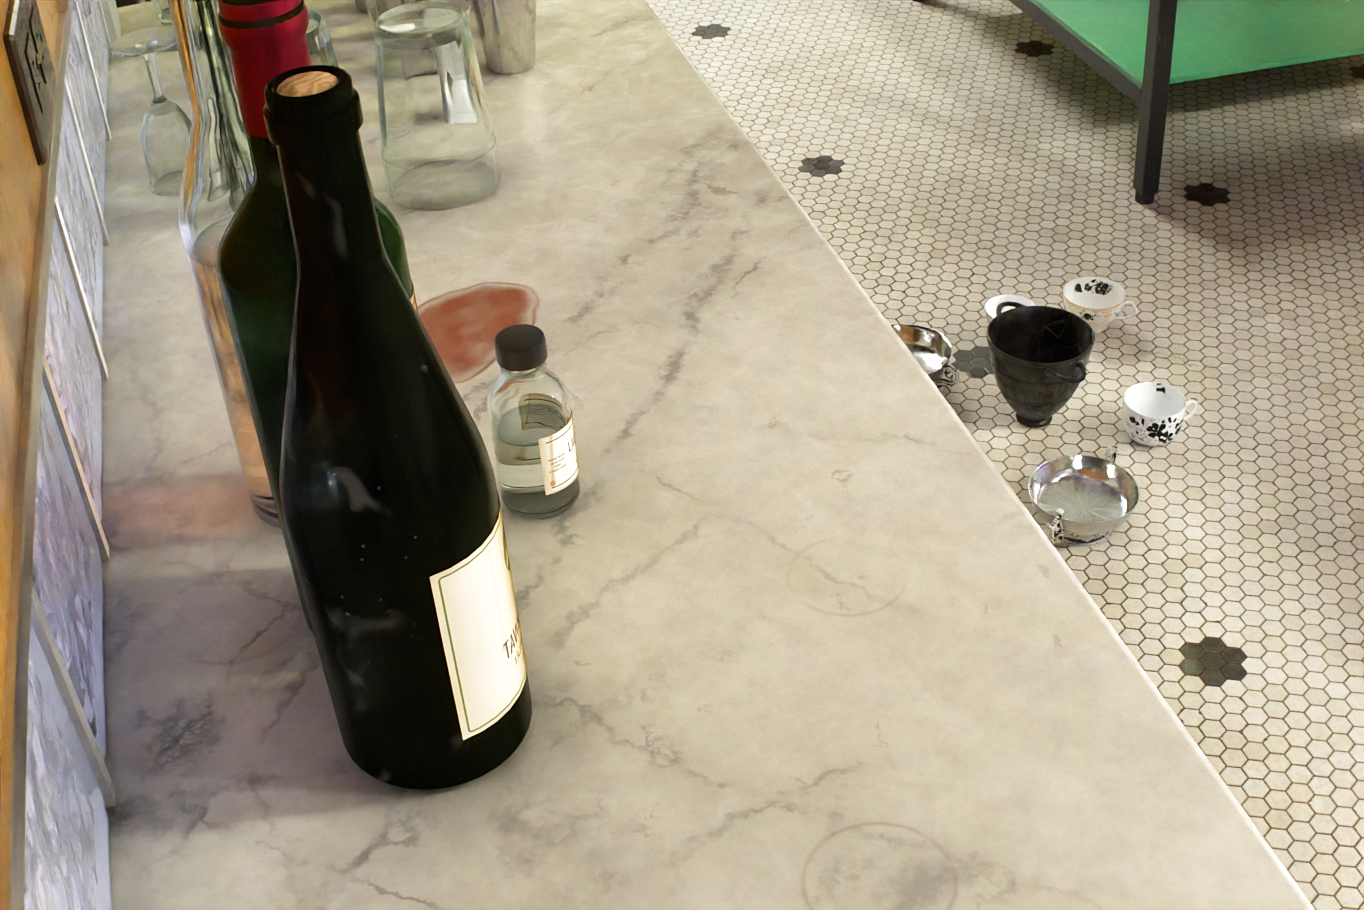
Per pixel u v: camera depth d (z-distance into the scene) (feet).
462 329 3.129
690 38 12.093
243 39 1.907
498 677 2.141
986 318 8.838
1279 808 6.025
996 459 7.847
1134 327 8.694
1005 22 12.059
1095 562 7.214
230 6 1.892
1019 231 9.565
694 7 12.579
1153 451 7.827
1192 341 8.559
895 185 10.090
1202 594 7.004
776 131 10.770
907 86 11.231
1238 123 10.571
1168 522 7.401
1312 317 8.684
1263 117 10.629
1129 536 7.340
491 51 4.039
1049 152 10.348
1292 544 7.225
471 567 2.016
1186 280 9.045
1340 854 5.825
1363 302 8.778
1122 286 9.027
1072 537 7.318
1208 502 7.497
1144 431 7.754
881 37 11.931
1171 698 6.525
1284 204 9.683
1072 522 7.124
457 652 2.063
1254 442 7.837
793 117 10.926
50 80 2.794
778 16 12.346
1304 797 6.058
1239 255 9.233
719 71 11.586
